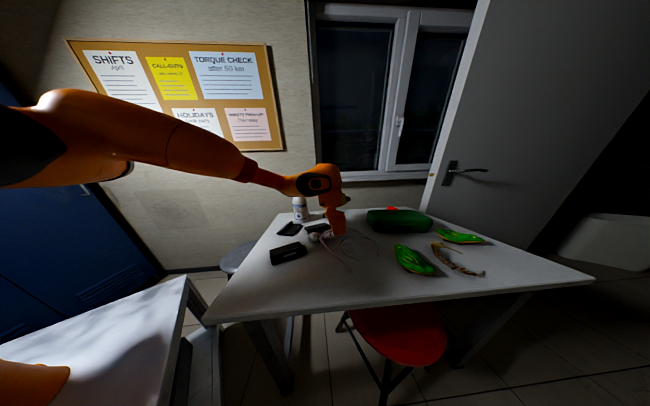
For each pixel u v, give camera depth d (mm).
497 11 389
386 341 339
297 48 590
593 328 622
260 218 921
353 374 509
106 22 517
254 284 277
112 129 154
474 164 586
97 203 728
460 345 479
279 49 587
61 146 132
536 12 400
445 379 489
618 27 441
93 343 303
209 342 533
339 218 354
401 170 915
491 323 385
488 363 525
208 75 594
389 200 946
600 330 614
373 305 238
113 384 242
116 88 587
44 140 127
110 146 162
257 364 544
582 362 519
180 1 511
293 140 739
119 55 548
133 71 570
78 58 541
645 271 926
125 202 803
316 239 415
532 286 255
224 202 853
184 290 443
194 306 523
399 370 515
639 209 1194
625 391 451
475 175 610
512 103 500
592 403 430
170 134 177
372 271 301
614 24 436
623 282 849
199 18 532
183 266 1039
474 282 263
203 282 967
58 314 594
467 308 728
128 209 822
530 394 451
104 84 579
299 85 644
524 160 608
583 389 457
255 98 641
